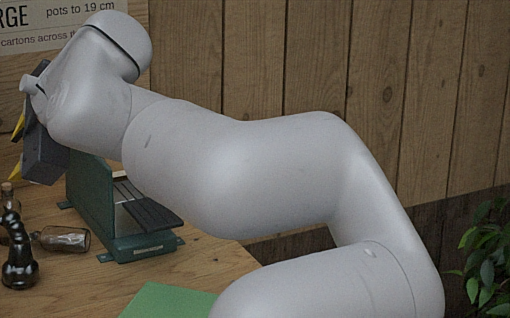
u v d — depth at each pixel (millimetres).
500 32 2198
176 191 700
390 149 2173
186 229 1613
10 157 1708
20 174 1078
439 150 2244
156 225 1428
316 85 2012
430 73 2145
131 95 911
